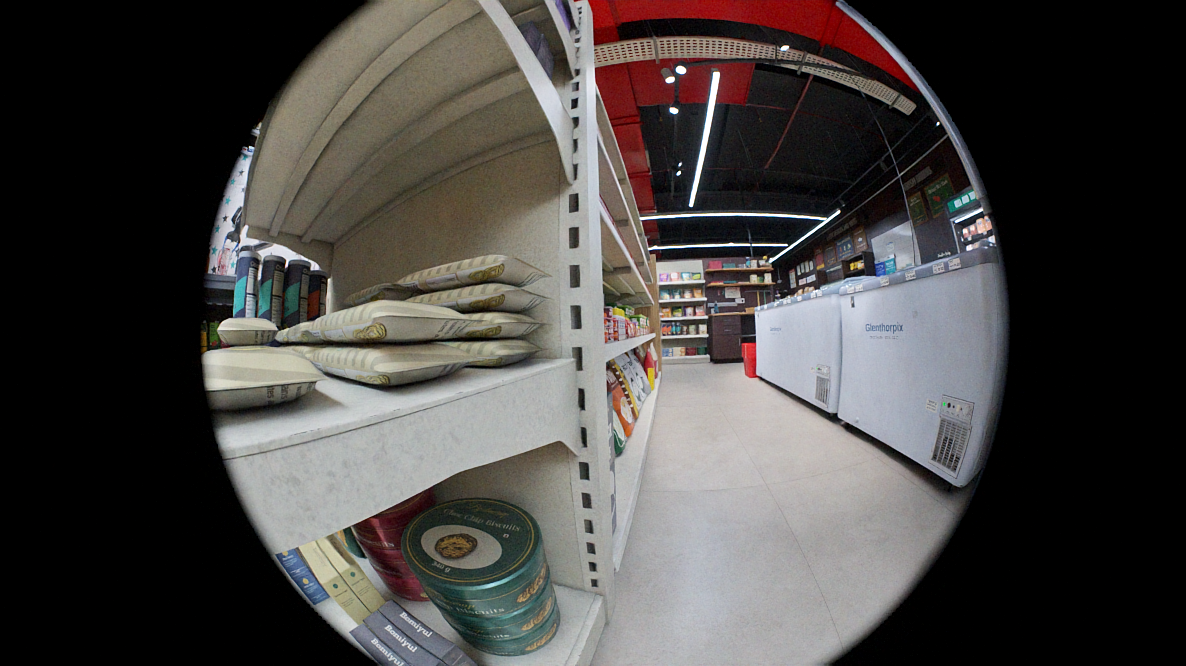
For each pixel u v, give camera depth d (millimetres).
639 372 1860
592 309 321
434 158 342
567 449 324
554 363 273
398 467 82
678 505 766
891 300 665
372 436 73
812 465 802
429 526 233
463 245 366
